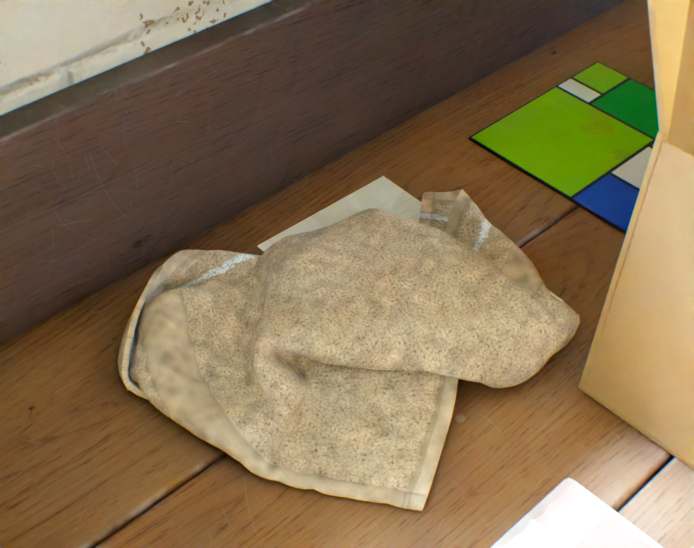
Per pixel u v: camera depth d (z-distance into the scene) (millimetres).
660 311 567
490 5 845
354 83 771
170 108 649
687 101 482
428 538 568
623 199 786
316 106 753
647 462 611
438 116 860
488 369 626
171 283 679
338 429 602
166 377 613
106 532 564
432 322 625
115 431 612
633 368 604
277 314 618
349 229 690
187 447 606
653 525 579
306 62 718
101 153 628
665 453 616
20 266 630
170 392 607
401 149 825
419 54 810
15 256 623
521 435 622
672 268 547
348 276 644
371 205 772
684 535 575
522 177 805
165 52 640
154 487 585
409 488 580
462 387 647
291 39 695
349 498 585
